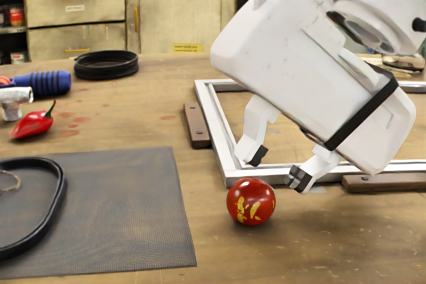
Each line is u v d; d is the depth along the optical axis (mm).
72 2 2005
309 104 381
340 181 502
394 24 360
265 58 339
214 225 425
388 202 474
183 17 2155
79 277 359
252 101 382
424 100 742
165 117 617
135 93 689
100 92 691
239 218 411
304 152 553
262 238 413
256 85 347
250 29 327
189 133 568
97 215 424
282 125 613
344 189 489
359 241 418
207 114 601
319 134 404
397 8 353
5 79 658
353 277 378
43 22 2021
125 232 409
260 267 382
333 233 425
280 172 486
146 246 391
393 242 419
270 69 346
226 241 407
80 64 782
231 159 503
